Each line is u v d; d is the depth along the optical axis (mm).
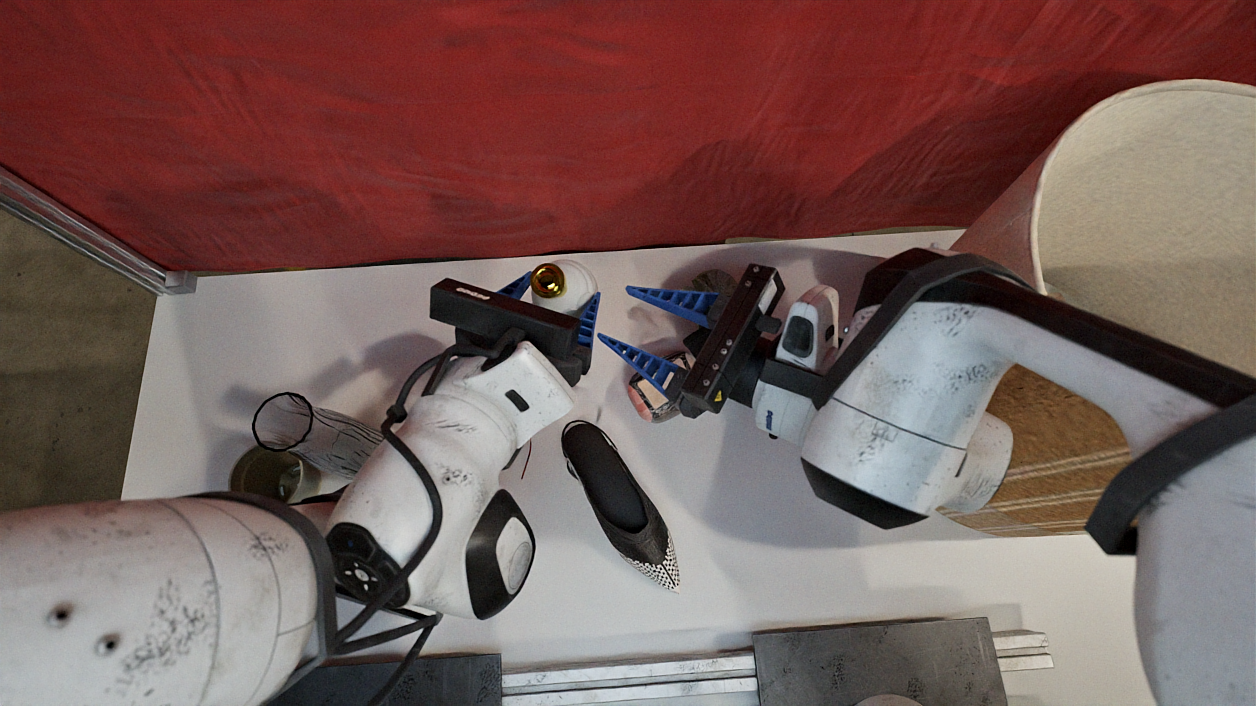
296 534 312
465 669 741
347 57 580
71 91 597
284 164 722
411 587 396
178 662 236
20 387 1650
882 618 801
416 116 656
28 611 201
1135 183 714
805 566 821
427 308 936
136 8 516
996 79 672
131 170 712
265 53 572
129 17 523
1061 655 787
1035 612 803
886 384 372
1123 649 789
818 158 778
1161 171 688
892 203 901
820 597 809
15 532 217
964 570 819
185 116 633
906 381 367
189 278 931
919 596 809
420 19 541
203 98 615
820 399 414
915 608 805
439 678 738
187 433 877
